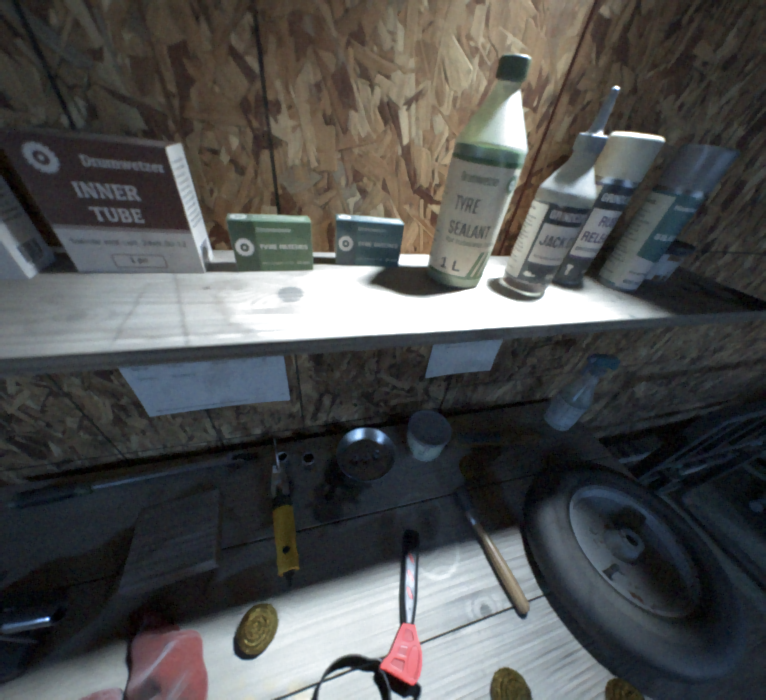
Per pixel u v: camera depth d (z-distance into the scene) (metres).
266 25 0.294
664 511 0.619
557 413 0.851
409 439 0.732
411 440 0.722
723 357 1.177
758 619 0.561
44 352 0.224
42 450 0.577
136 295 0.300
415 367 0.709
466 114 0.390
